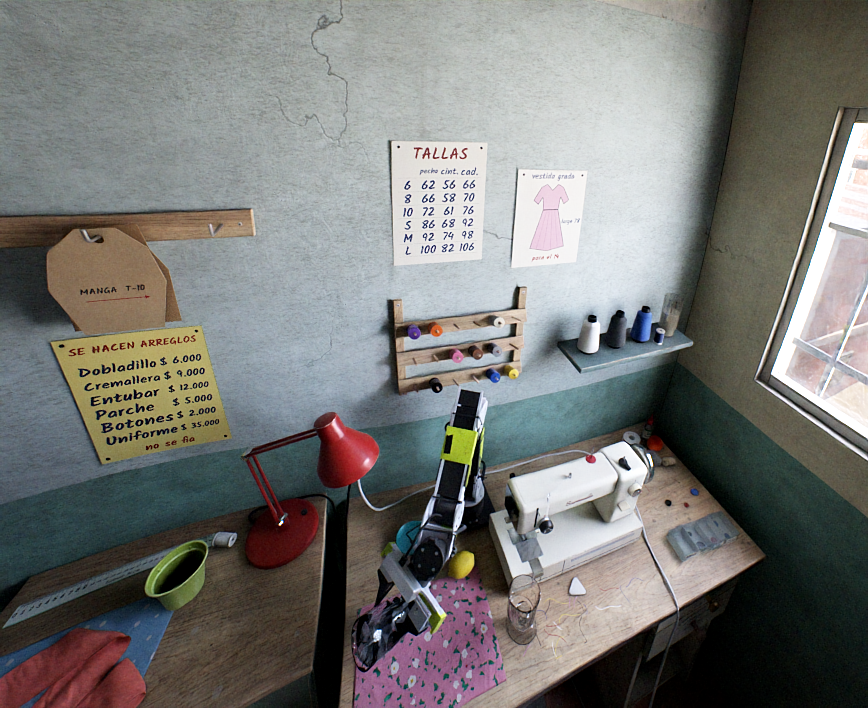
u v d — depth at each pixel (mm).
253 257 763
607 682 1133
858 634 848
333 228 806
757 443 1056
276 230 764
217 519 914
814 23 852
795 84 907
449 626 782
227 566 822
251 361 828
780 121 956
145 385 758
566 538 918
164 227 670
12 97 561
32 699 659
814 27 852
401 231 859
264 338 824
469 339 1021
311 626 734
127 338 717
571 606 830
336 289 849
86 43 567
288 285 808
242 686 663
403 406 1015
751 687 1112
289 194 752
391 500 1063
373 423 999
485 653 745
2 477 729
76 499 790
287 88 690
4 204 597
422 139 816
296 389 889
